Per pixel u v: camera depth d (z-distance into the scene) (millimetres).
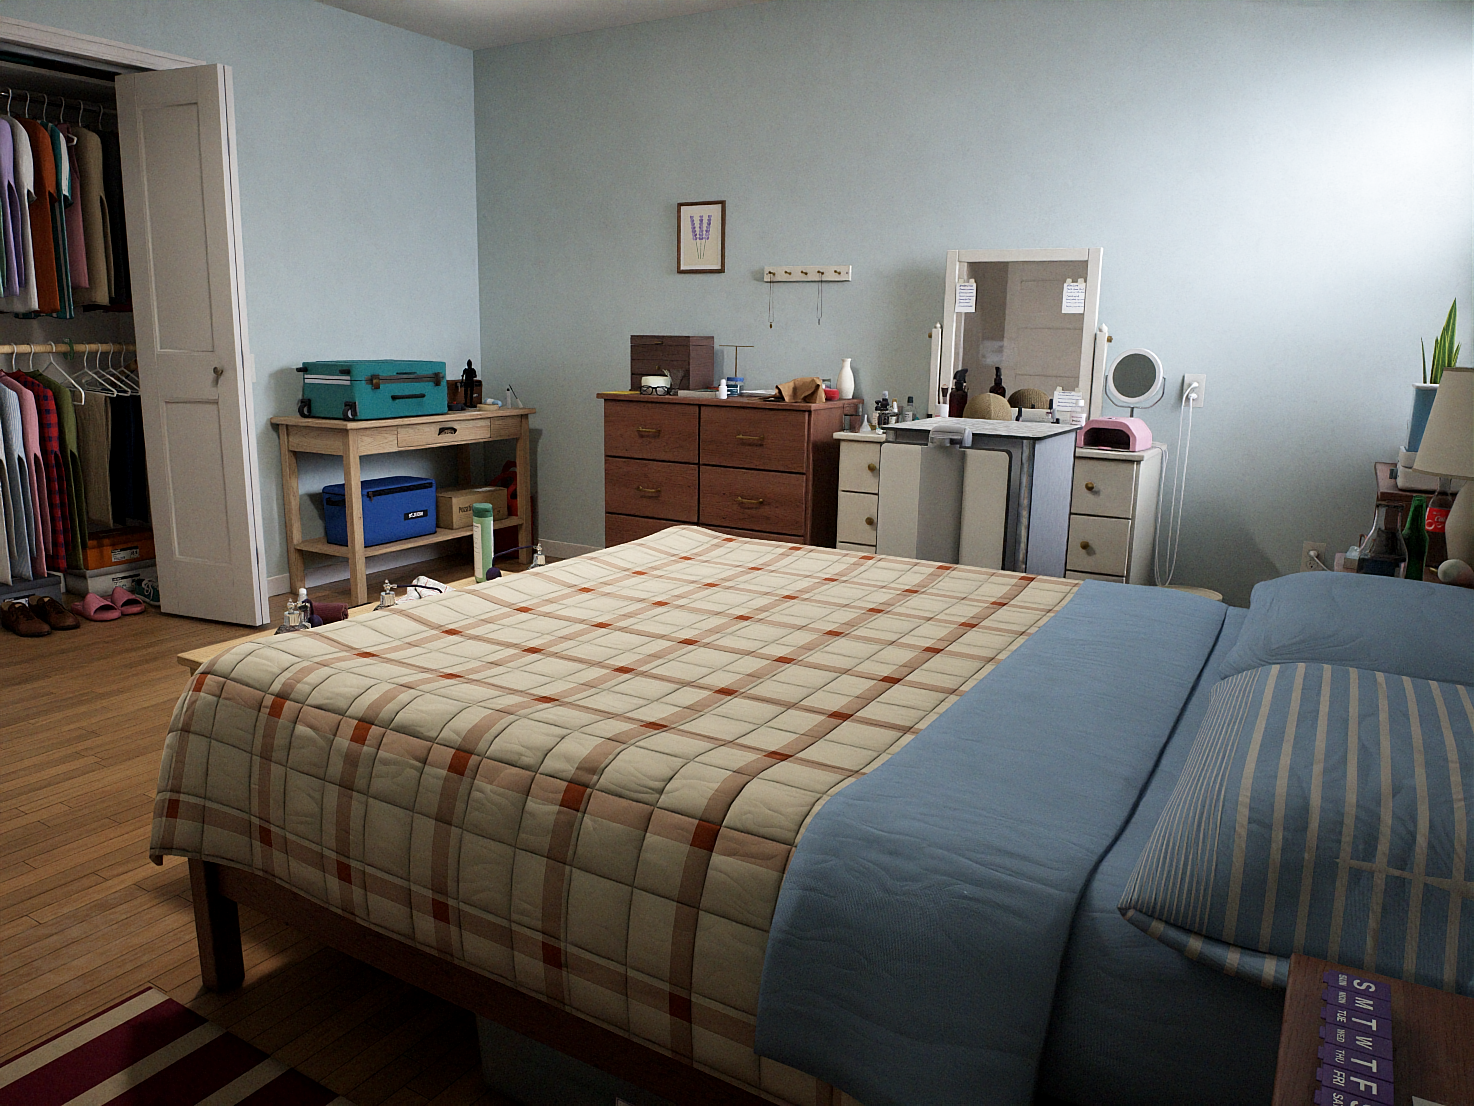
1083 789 1256
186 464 3885
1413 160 3209
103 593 4343
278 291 4262
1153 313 3677
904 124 4009
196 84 3534
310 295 4396
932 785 1243
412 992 1781
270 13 4066
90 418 4103
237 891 1706
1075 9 3629
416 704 1471
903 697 1572
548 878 1264
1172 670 1722
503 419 4845
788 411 3939
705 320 4603
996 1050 980
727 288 4521
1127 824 1190
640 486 4343
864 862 1086
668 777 1252
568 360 5023
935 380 4022
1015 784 1258
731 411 4063
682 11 4348
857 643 1845
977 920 1016
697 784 1233
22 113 4014
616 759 1297
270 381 4282
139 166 3688
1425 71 3151
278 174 4193
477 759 1358
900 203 4071
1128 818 1199
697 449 4173
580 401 5028
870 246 4163
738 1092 1228
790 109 4233
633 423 4308
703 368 4432
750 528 4111
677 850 1187
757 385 4528
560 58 4753
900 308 4145
